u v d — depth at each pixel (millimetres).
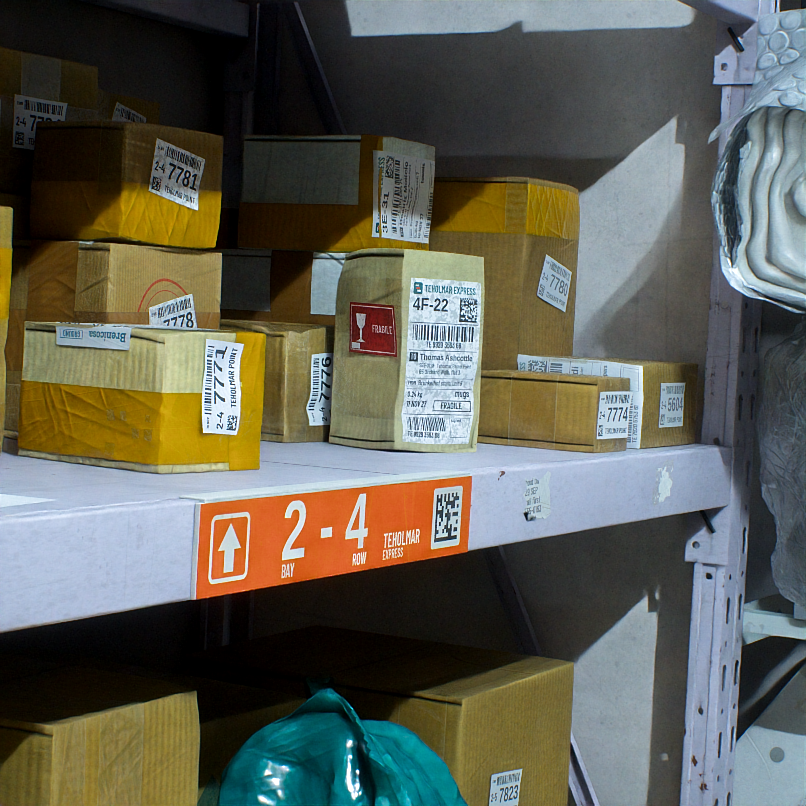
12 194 1481
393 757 1304
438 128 2044
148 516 1042
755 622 1899
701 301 1902
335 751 1300
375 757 1275
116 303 1412
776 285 1654
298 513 1164
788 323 2241
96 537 1005
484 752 1646
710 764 1841
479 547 1385
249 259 1772
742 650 2275
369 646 1842
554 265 1836
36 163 1461
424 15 2050
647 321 1931
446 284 1533
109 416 1251
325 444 1572
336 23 2104
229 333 1268
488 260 1806
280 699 1515
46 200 1454
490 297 1805
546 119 1982
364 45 2087
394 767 1283
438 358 1532
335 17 2104
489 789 1658
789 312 2240
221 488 1156
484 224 1807
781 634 1886
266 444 1538
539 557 1994
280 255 1754
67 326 1278
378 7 2077
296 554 1166
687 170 1907
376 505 1244
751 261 1662
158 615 2101
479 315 1557
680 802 1858
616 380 1653
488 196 1805
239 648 1789
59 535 979
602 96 1951
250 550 1122
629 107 1937
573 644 1976
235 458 1280
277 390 1563
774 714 2016
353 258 1568
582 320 1966
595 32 1953
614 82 1944
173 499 1085
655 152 1924
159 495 1096
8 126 1477
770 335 2252
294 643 1836
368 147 1712
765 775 2008
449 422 1549
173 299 1475
